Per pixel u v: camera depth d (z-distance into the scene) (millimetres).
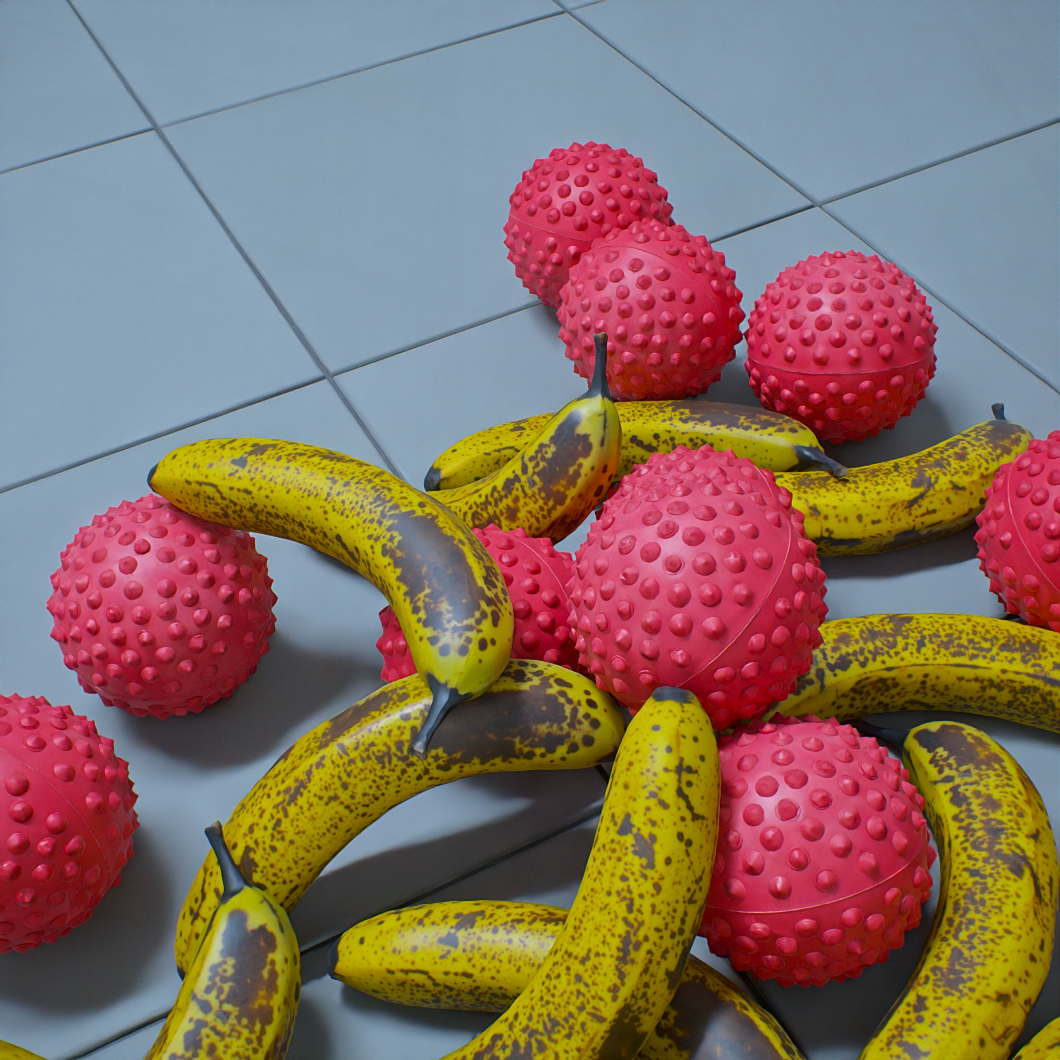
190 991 456
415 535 501
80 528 576
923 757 533
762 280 795
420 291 806
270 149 928
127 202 891
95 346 787
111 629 543
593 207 718
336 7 1070
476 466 641
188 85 995
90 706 606
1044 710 552
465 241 839
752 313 686
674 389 677
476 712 489
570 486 575
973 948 465
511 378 746
